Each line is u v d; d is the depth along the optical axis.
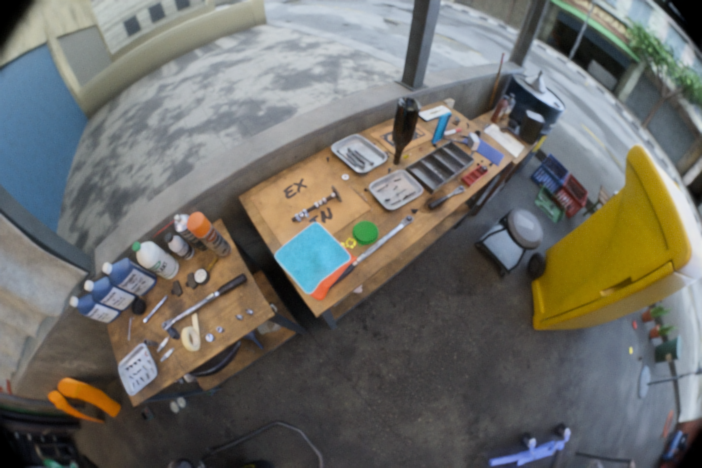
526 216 1.353
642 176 0.543
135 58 3.185
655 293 0.539
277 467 0.968
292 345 1.348
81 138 2.726
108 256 0.624
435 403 1.186
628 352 1.138
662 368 0.865
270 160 0.881
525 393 1.160
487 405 1.153
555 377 1.182
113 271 0.540
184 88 2.961
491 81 1.466
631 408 0.812
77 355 0.644
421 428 1.113
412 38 0.869
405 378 1.267
